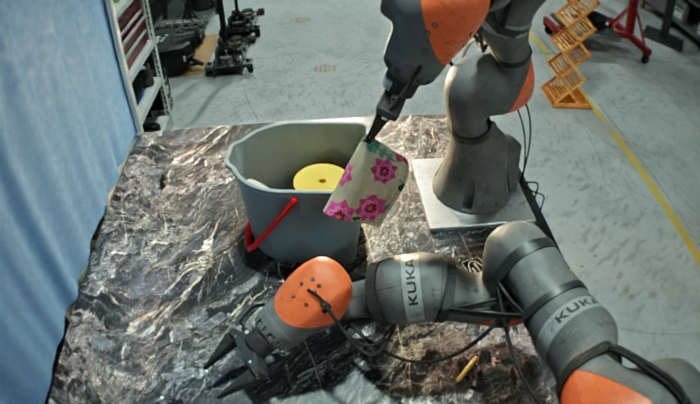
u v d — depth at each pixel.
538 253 0.830
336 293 0.952
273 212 1.230
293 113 3.375
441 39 0.745
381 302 0.945
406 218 1.471
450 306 0.907
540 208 1.563
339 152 1.439
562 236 2.433
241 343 0.999
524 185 1.526
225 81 3.774
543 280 0.798
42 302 1.073
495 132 1.369
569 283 0.780
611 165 2.874
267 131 1.382
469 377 1.065
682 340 1.867
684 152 2.976
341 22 4.617
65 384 1.041
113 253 1.384
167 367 1.099
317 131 1.401
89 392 1.031
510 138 1.477
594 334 0.676
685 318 1.957
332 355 1.129
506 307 0.887
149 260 1.363
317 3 5.064
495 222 1.422
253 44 4.291
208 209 1.523
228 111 3.429
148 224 1.476
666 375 0.538
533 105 3.417
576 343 0.683
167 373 1.087
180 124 3.330
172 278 1.313
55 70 1.202
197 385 1.065
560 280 0.789
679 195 2.634
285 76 3.791
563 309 0.746
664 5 4.888
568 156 2.950
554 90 3.561
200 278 1.313
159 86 3.034
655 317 1.989
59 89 1.230
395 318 0.941
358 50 4.116
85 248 1.353
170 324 1.196
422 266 0.931
